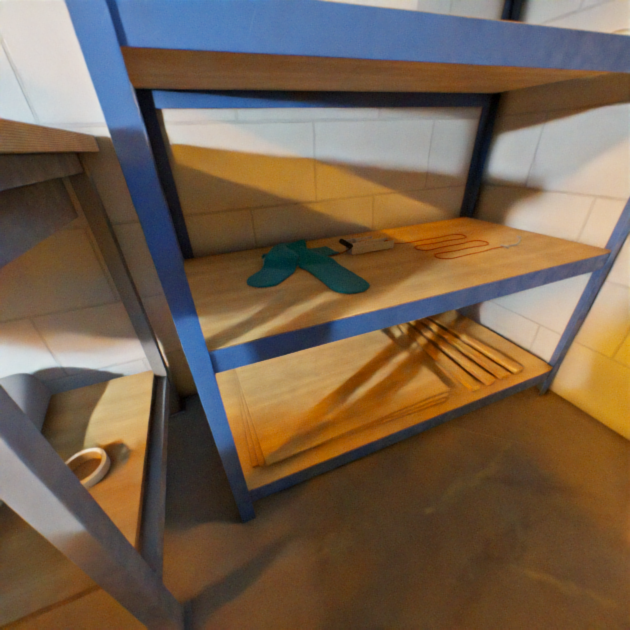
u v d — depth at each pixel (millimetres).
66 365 939
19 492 302
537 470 856
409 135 1000
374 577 661
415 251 889
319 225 1033
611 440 930
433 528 739
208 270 819
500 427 988
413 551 700
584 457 885
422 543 713
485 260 801
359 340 1199
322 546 716
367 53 372
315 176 948
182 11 295
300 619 607
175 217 851
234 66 542
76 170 635
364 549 707
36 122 663
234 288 707
